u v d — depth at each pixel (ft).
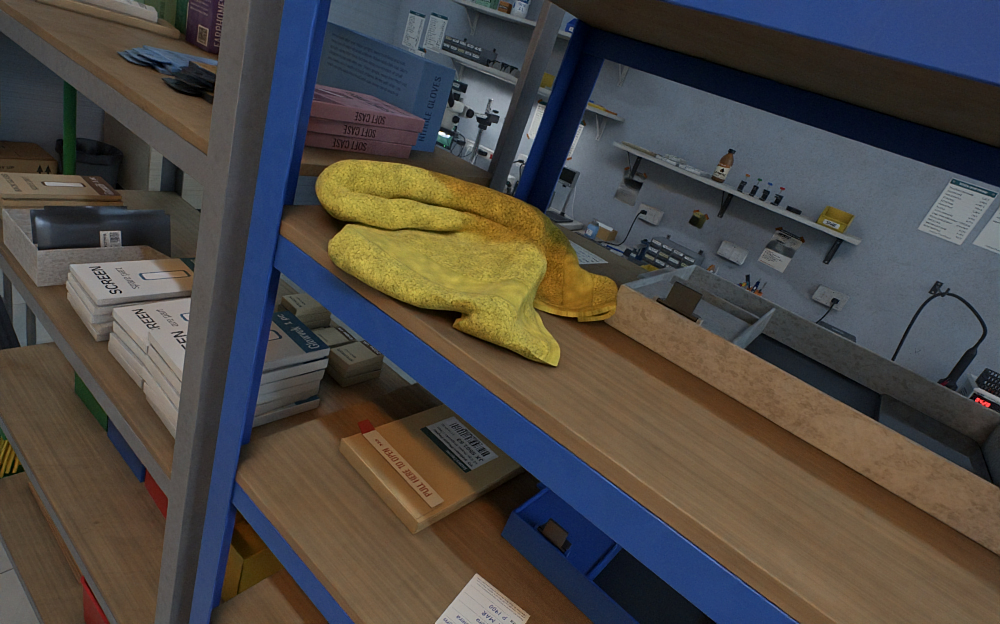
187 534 2.037
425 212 1.376
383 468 1.839
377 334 1.209
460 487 1.888
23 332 6.496
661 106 8.807
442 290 1.128
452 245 1.333
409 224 1.382
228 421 1.658
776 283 8.205
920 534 1.022
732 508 0.898
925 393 1.593
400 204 1.376
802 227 7.893
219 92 1.415
